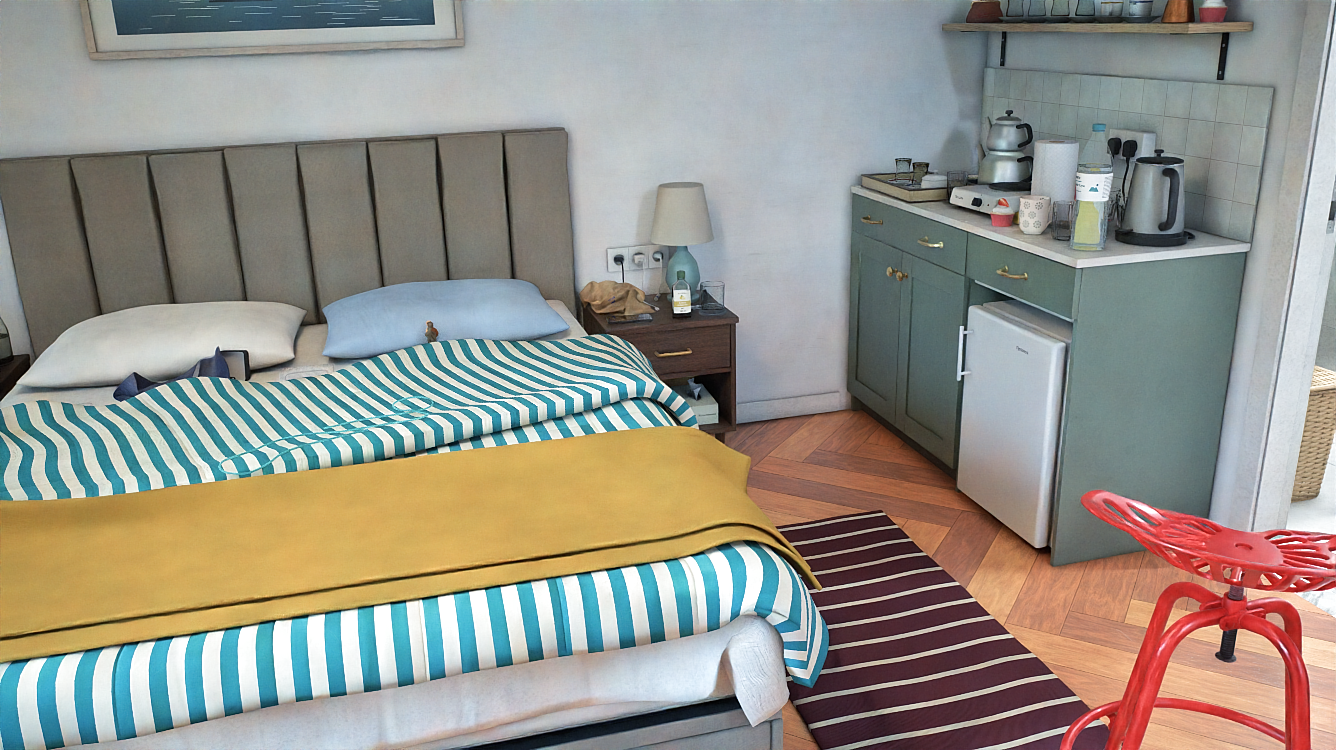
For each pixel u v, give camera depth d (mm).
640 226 3775
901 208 3574
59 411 2534
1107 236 2959
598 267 3779
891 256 3693
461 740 1760
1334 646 2582
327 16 3291
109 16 3135
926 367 3555
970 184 3617
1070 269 2738
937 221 3372
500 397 2555
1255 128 2762
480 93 3496
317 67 3342
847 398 4210
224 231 3334
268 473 2148
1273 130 2722
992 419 3170
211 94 3285
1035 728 2315
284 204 3357
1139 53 3161
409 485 2089
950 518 3294
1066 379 2884
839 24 3747
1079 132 3451
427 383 2673
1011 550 3089
